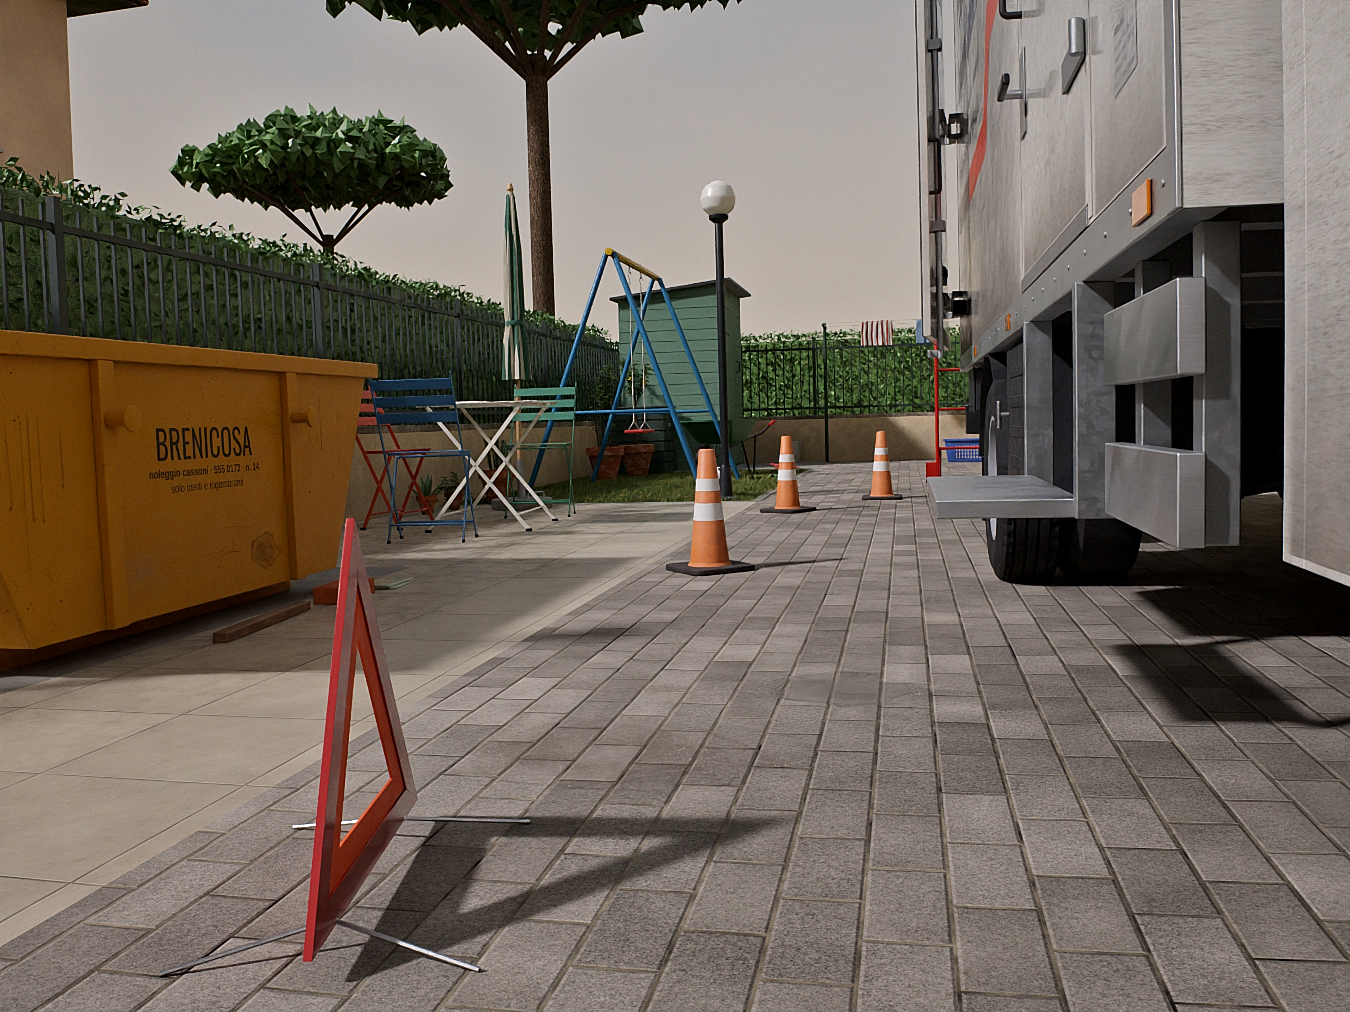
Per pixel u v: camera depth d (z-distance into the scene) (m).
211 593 3.282
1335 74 0.871
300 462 3.788
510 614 3.390
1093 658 2.540
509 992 1.113
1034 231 2.251
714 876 1.390
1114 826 1.506
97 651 2.967
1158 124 1.148
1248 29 1.044
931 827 1.531
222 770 1.881
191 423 3.199
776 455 14.697
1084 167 1.622
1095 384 1.684
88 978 1.152
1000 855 1.423
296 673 2.636
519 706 2.270
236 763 1.920
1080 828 1.505
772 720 2.109
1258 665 2.409
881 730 2.017
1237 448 1.151
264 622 3.258
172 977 1.154
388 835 1.446
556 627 3.150
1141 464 1.320
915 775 1.757
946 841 1.478
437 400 5.450
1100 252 1.509
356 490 6.979
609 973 1.148
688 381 12.981
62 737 2.109
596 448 11.111
